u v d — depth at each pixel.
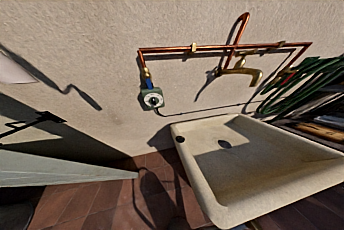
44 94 0.241
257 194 0.173
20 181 0.333
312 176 0.192
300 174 0.202
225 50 0.256
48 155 0.486
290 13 0.220
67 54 0.189
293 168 0.262
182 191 0.542
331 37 0.300
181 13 0.179
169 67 0.258
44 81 0.218
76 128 0.370
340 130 0.617
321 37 0.291
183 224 0.383
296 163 0.292
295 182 0.185
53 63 0.196
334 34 0.293
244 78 0.359
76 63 0.204
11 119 0.276
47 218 0.480
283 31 0.250
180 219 0.421
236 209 0.156
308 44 0.276
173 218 0.440
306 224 0.393
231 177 0.269
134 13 0.166
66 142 0.431
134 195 0.543
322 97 0.715
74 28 0.164
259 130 0.407
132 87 0.282
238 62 0.228
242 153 0.343
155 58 0.232
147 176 0.641
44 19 0.150
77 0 0.143
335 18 0.254
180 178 0.611
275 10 0.209
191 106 0.427
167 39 0.207
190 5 0.174
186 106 0.418
